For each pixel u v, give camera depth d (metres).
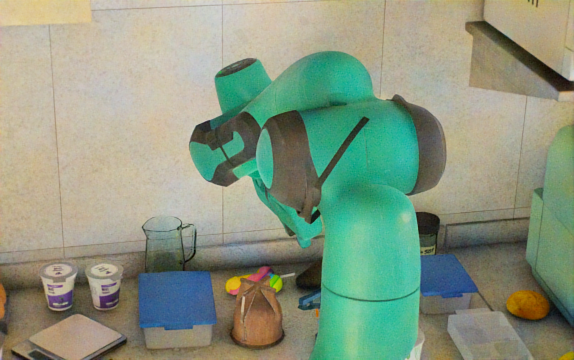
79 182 2.110
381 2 2.106
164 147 2.121
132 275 2.192
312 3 2.075
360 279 1.240
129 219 2.163
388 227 1.229
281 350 1.977
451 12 2.146
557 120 2.295
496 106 2.249
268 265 2.255
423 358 1.964
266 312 1.967
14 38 1.975
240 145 1.531
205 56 2.069
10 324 2.035
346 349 1.272
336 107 1.311
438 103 2.217
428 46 2.163
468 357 1.934
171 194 2.163
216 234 2.219
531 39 1.928
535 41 1.914
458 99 2.224
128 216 2.160
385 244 1.231
